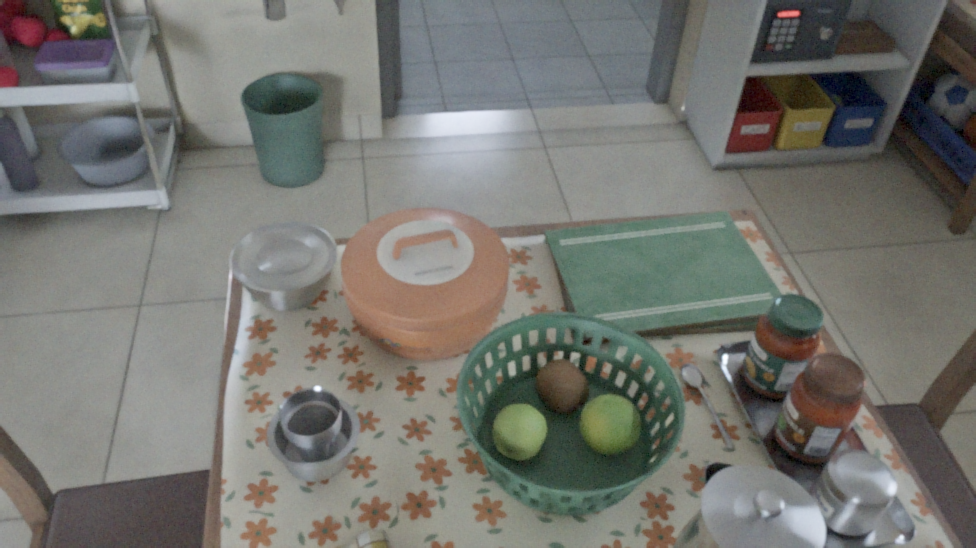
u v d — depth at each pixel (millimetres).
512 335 985
